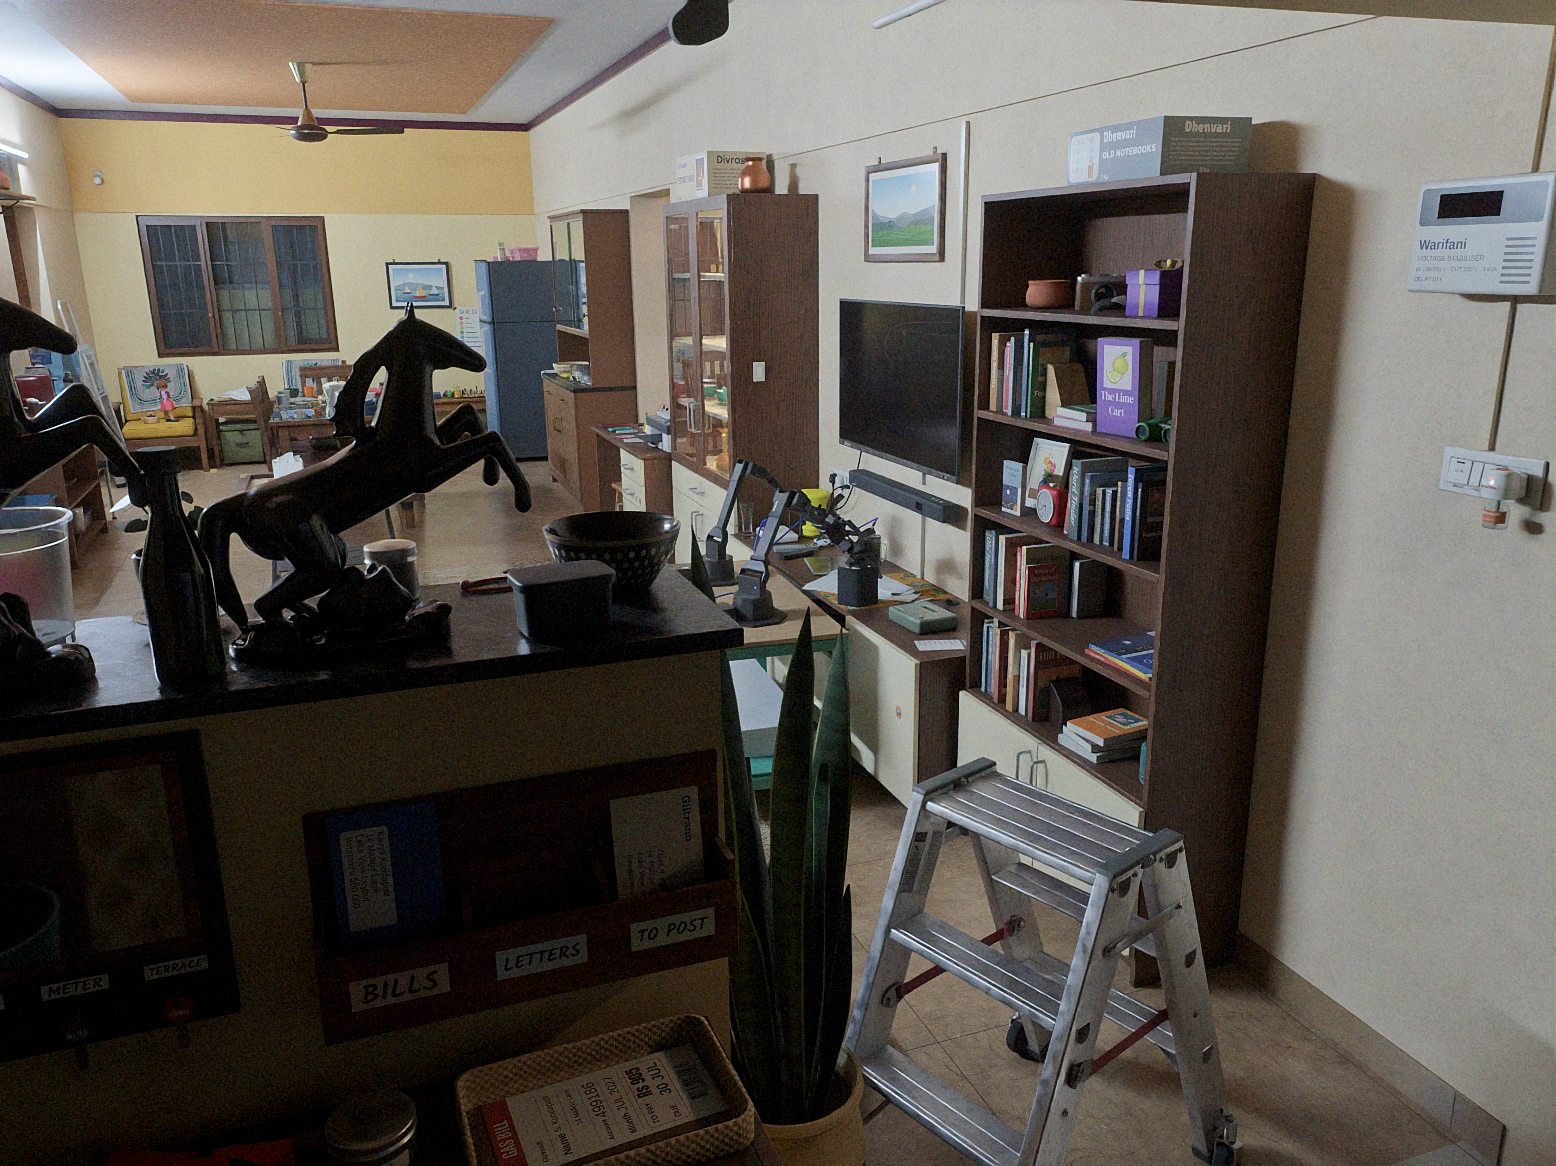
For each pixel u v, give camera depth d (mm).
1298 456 2565
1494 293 1998
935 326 3832
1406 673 2361
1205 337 2445
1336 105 2380
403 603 1113
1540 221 1908
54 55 7265
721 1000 1279
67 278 9460
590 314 7941
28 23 6306
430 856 1104
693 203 5151
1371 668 2440
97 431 974
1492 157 2081
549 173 10284
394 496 1090
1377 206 2312
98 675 1048
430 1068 1178
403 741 1087
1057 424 2926
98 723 975
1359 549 2437
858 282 4584
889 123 4175
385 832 1088
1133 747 2971
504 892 1150
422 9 5985
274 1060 1120
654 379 8151
